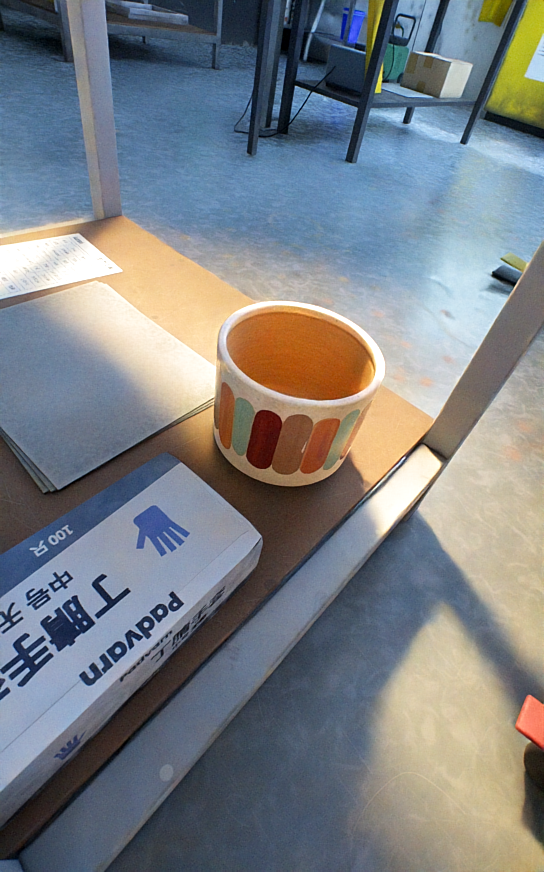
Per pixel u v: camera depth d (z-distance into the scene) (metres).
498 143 3.018
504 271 1.366
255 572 0.382
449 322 1.096
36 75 2.179
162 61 3.077
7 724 0.231
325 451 0.404
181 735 0.303
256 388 0.355
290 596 0.385
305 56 4.381
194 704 0.317
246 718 0.441
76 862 0.253
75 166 1.413
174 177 1.493
